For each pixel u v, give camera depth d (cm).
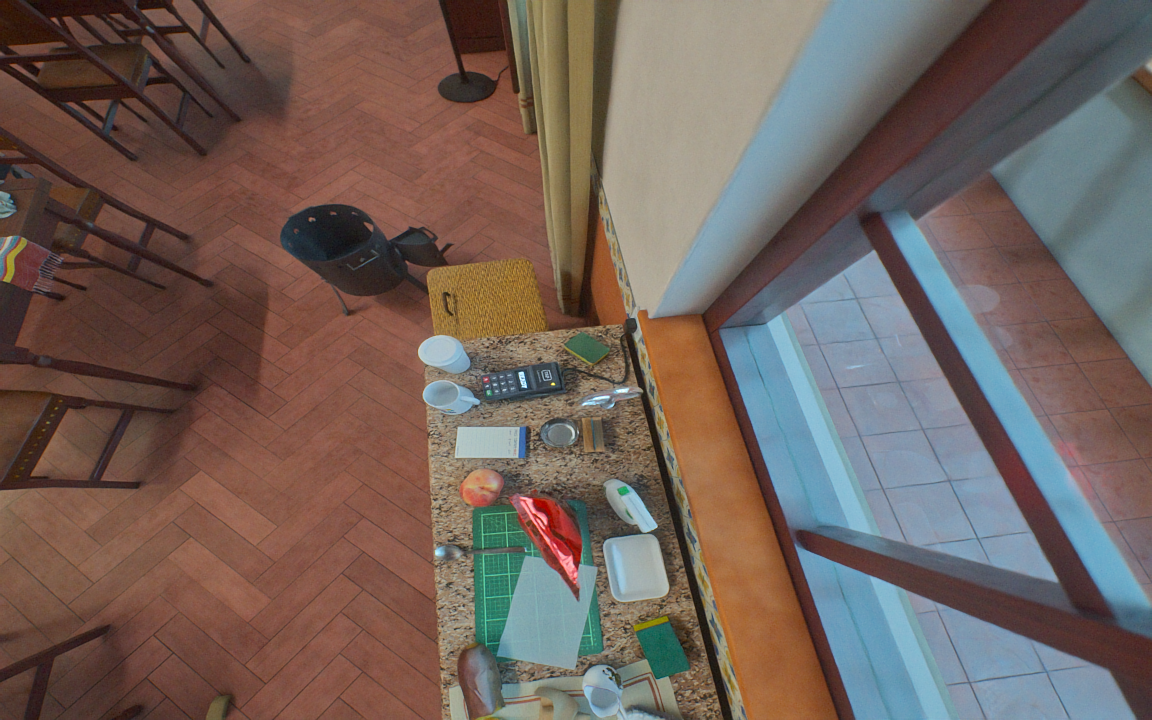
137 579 156.1
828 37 26.6
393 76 263.5
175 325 196.5
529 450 87.5
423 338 194.1
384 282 172.9
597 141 99.4
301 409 181.1
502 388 88.0
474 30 259.5
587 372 93.7
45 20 164.7
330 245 176.9
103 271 207.8
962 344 34.4
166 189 228.0
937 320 35.6
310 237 166.2
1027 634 31.5
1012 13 24.1
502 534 81.0
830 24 25.7
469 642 74.5
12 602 153.2
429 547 160.4
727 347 73.1
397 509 165.6
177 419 179.3
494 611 76.1
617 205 90.1
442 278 133.8
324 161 236.0
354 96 256.4
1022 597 31.6
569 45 67.3
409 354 191.0
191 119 248.6
